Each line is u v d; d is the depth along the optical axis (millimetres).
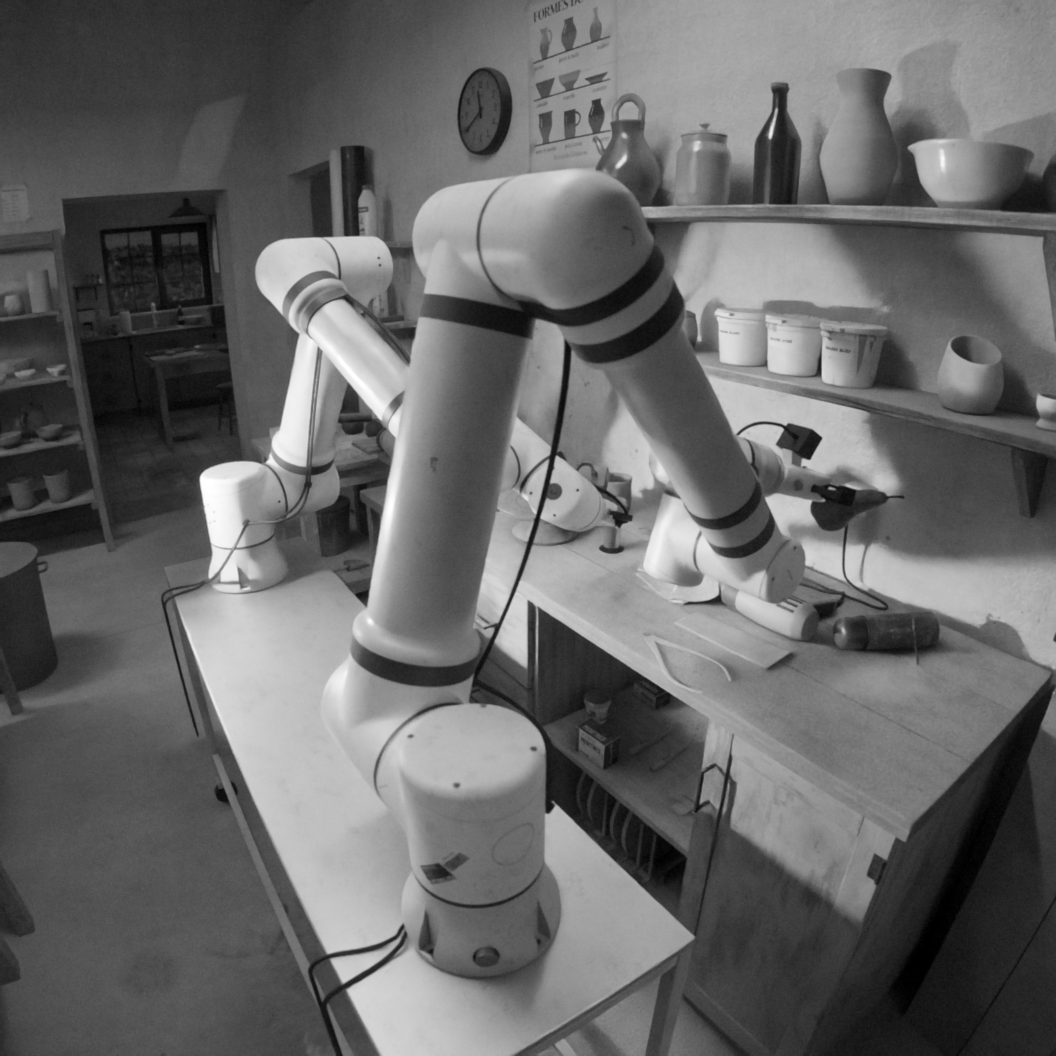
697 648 1299
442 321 735
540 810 733
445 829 685
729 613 1420
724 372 1475
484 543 818
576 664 1743
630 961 766
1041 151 1005
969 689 1136
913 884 1096
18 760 2176
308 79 3495
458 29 2288
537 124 2071
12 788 2044
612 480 1949
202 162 3946
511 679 1742
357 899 851
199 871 1810
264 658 1389
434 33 2416
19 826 1892
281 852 920
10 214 3416
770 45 1372
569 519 1197
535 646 1652
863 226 1325
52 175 3481
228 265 4371
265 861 1865
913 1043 1305
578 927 815
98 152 3585
